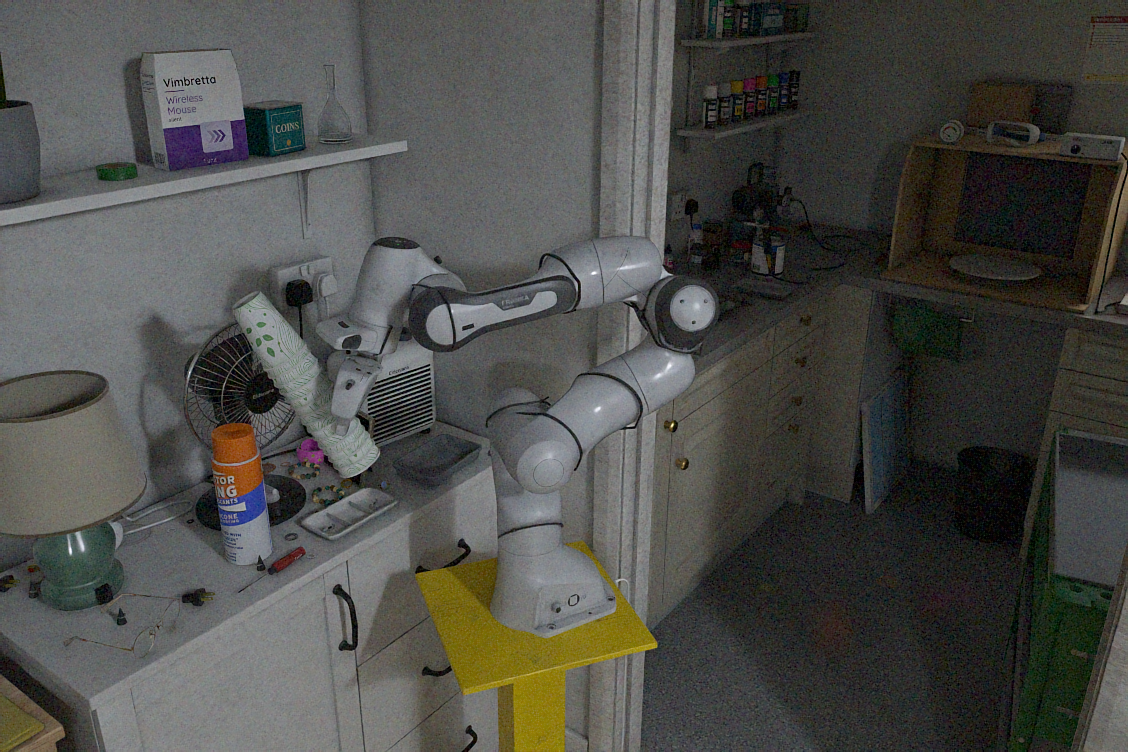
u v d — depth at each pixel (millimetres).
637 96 1723
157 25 1709
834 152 3780
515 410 1562
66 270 1680
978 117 3304
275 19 1900
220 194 1892
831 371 3439
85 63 1624
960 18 3368
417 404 2147
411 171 2113
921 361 3830
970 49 3380
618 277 1534
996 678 2733
